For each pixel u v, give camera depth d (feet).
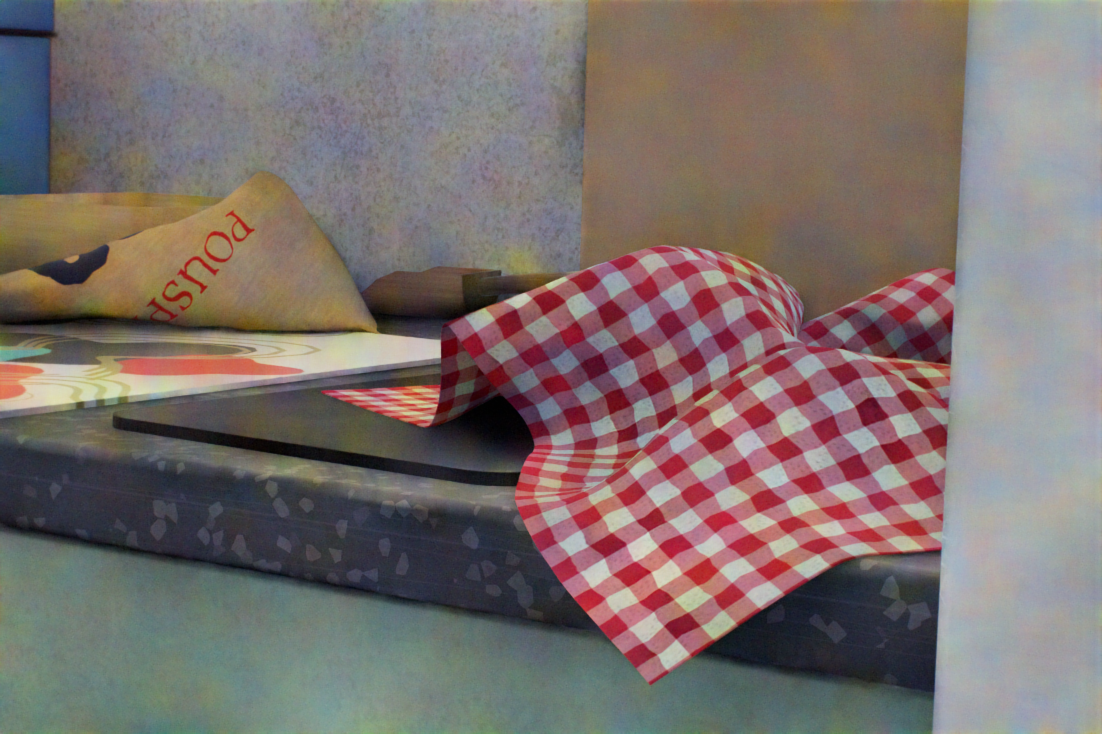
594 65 3.269
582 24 3.961
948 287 2.743
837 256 3.063
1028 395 1.289
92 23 4.591
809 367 2.101
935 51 2.957
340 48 4.253
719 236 3.170
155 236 3.401
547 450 2.342
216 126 4.434
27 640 2.514
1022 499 1.296
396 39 4.181
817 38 3.057
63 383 2.808
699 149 3.179
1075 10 1.257
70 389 2.755
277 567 2.257
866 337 2.711
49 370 2.930
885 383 2.095
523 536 2.092
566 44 3.982
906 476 2.039
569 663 2.123
